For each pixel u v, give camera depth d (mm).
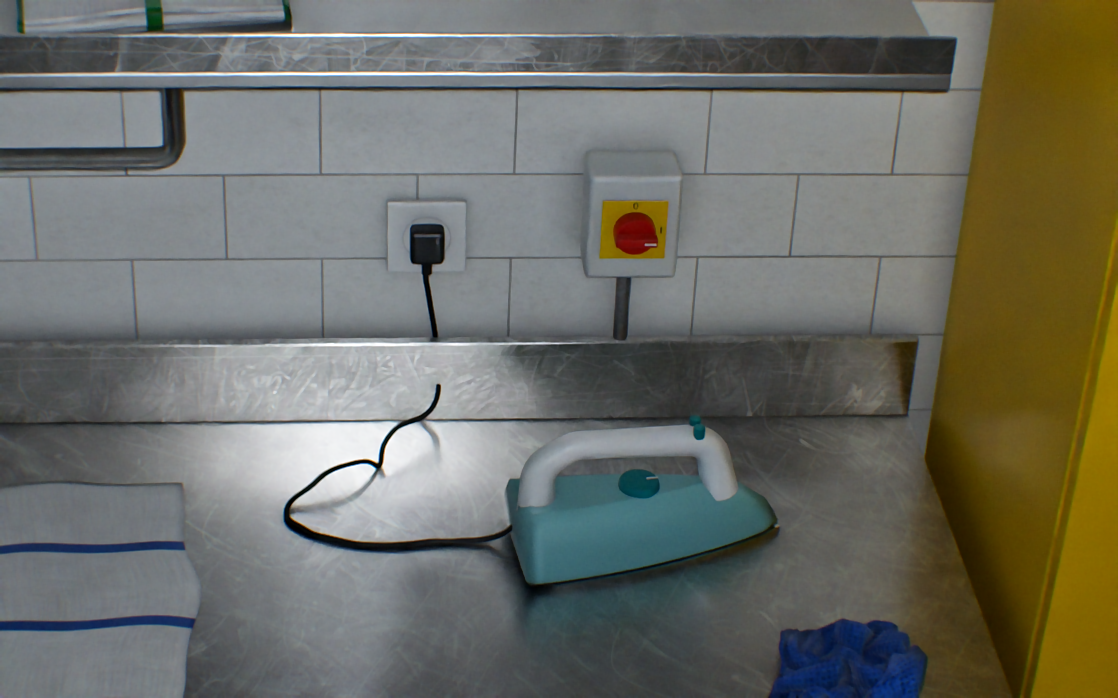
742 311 2420
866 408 2470
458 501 2313
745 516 2251
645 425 2444
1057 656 2106
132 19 1912
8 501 2278
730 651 2125
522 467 2368
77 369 2367
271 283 2359
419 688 2063
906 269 2407
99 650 2088
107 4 1923
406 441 2401
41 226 2301
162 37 1840
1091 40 1934
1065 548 2036
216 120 2252
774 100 2286
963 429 2363
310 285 2363
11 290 2339
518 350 2395
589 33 1870
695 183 2331
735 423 2453
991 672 2110
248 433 2402
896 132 2316
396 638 2123
